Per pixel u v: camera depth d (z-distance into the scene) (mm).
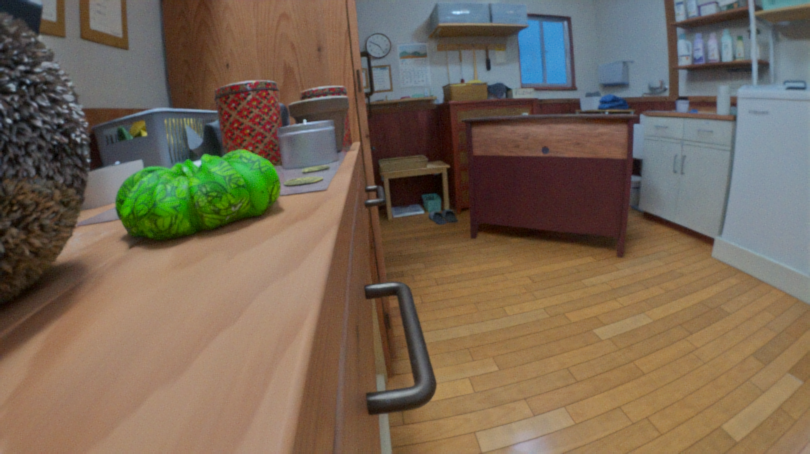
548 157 1805
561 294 1427
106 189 323
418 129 3034
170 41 688
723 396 662
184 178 165
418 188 3189
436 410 898
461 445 763
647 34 2280
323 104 516
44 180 81
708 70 1765
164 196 146
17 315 75
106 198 324
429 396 157
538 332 1194
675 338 971
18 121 68
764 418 525
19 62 70
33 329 69
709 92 1804
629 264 1580
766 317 888
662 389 778
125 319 80
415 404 153
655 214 2038
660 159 1928
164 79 718
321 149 404
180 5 665
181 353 66
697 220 1652
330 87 616
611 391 835
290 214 186
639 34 2373
